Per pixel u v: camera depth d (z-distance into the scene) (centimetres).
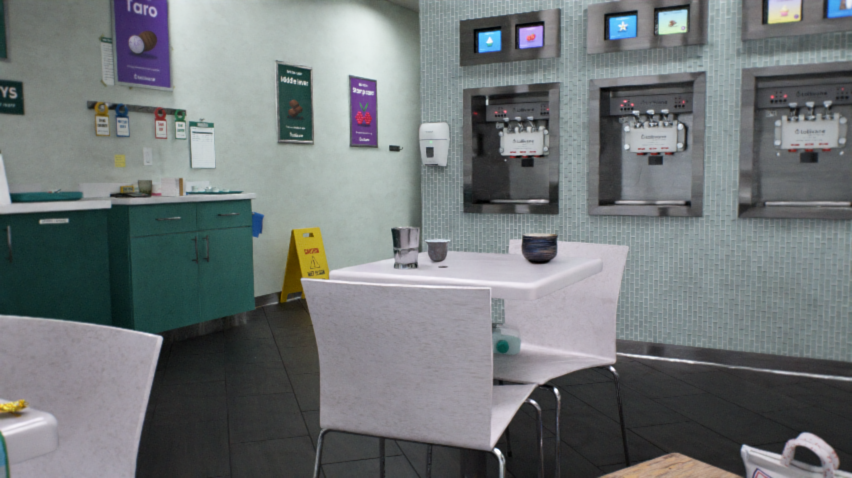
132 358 107.6
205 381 366.1
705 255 383.5
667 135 407.1
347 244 672.1
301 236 579.1
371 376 163.4
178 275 445.5
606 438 281.5
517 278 175.3
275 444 279.1
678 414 308.5
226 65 531.8
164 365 398.2
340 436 286.9
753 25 360.4
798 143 376.1
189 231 451.9
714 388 344.8
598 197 406.9
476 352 153.8
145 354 106.1
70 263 364.4
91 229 374.0
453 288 149.3
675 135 405.2
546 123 448.3
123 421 105.6
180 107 496.0
